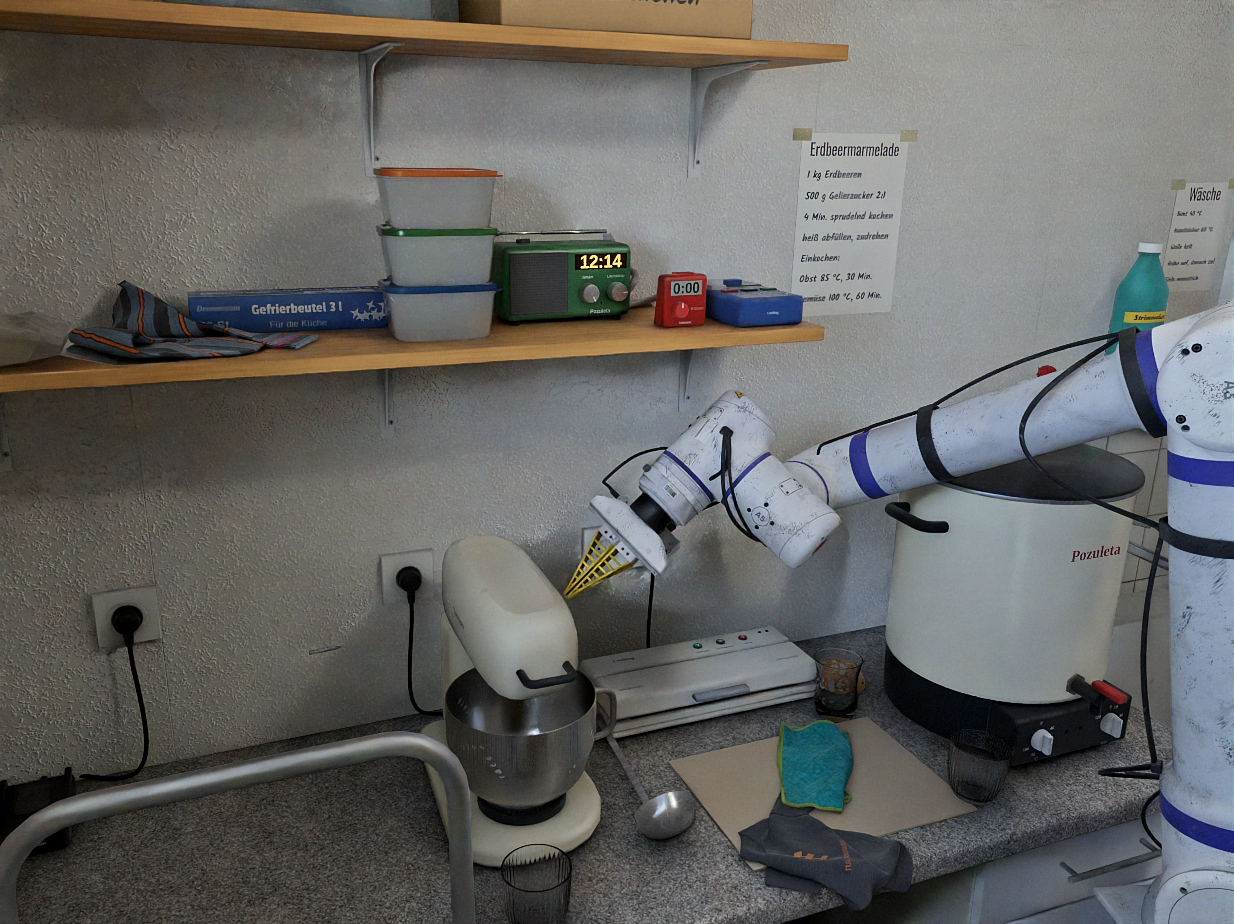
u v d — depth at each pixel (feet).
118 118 4.308
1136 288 6.216
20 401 4.469
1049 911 5.166
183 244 4.531
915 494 5.294
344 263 4.809
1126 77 6.226
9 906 2.953
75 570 4.750
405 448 5.176
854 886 4.349
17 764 4.904
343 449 5.058
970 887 4.993
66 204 4.325
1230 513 3.521
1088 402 4.175
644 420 5.649
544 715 4.935
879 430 4.816
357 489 5.142
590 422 5.527
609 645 5.985
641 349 4.603
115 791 3.010
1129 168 6.437
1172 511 3.722
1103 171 6.367
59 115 4.230
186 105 4.387
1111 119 6.275
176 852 4.536
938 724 5.403
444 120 4.798
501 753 4.286
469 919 3.517
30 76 4.158
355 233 4.790
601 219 5.225
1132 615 7.124
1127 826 5.203
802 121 5.497
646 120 5.167
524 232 4.924
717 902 4.280
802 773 5.073
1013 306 6.406
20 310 4.372
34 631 4.760
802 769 5.097
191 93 4.381
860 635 6.604
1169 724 7.397
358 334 4.555
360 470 5.120
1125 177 6.446
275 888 4.326
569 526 5.660
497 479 5.416
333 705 5.429
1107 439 7.051
